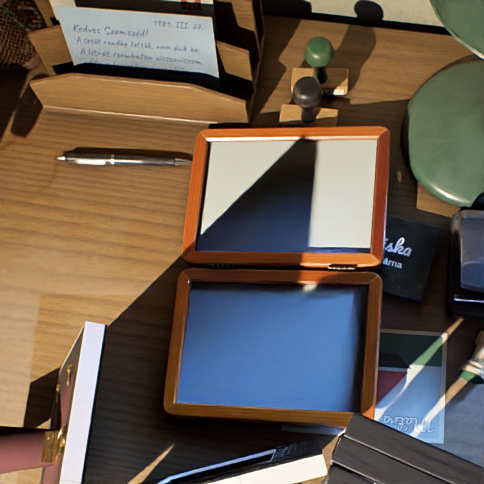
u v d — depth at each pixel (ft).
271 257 2.313
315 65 2.358
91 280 2.427
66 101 2.515
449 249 2.329
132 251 2.442
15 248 2.472
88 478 2.272
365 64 2.552
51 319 2.403
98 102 2.491
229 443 2.269
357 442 1.468
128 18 2.254
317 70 2.414
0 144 2.570
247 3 2.278
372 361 2.176
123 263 2.434
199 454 2.267
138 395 2.324
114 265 2.434
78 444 1.647
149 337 2.367
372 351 2.184
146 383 2.332
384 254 2.268
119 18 2.259
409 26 2.643
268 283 2.308
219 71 2.430
